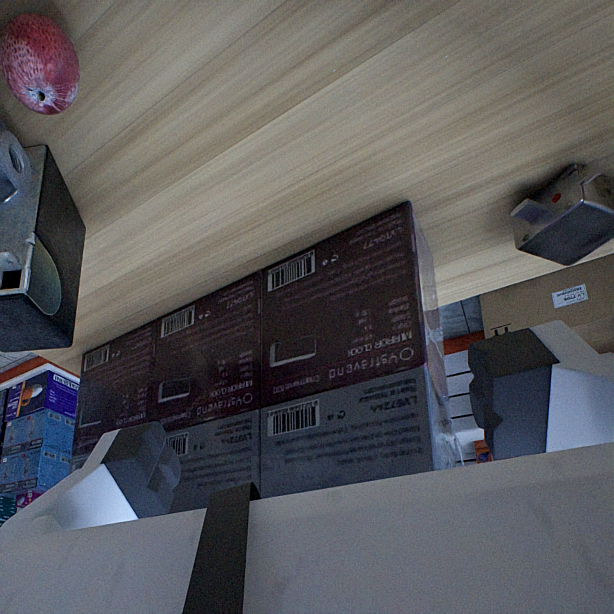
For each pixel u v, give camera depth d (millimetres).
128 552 60
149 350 451
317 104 256
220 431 371
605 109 253
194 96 254
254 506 59
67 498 98
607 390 66
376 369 300
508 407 78
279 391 344
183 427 401
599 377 66
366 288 318
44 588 61
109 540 64
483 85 244
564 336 77
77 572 61
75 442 495
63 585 60
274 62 236
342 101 254
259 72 241
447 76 240
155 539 60
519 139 271
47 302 281
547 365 73
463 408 1980
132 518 111
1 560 70
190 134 275
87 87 251
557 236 303
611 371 66
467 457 1928
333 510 52
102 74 245
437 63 234
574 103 251
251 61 236
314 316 340
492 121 261
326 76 242
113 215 335
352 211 324
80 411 502
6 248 267
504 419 80
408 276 301
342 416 308
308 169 294
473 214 324
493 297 1712
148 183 308
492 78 240
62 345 312
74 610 55
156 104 258
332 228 340
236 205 323
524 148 276
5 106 262
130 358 468
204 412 387
